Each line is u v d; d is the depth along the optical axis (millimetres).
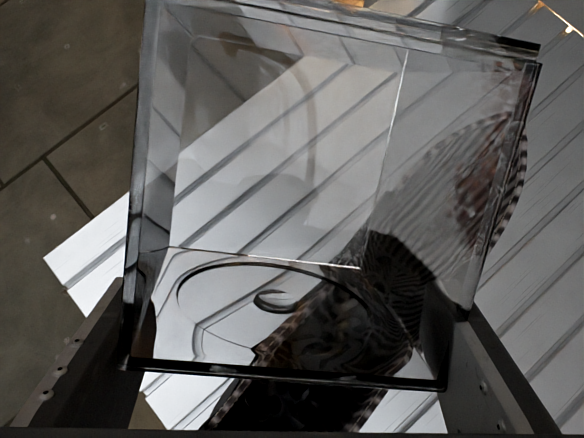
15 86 1583
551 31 724
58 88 1577
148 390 605
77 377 90
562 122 681
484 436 65
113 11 1658
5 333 1356
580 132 676
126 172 1485
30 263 1411
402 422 576
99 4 1668
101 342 100
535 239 634
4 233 1440
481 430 93
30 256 1417
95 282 633
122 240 654
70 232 1435
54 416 81
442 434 65
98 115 1548
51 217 1450
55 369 91
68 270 639
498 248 632
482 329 106
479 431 94
